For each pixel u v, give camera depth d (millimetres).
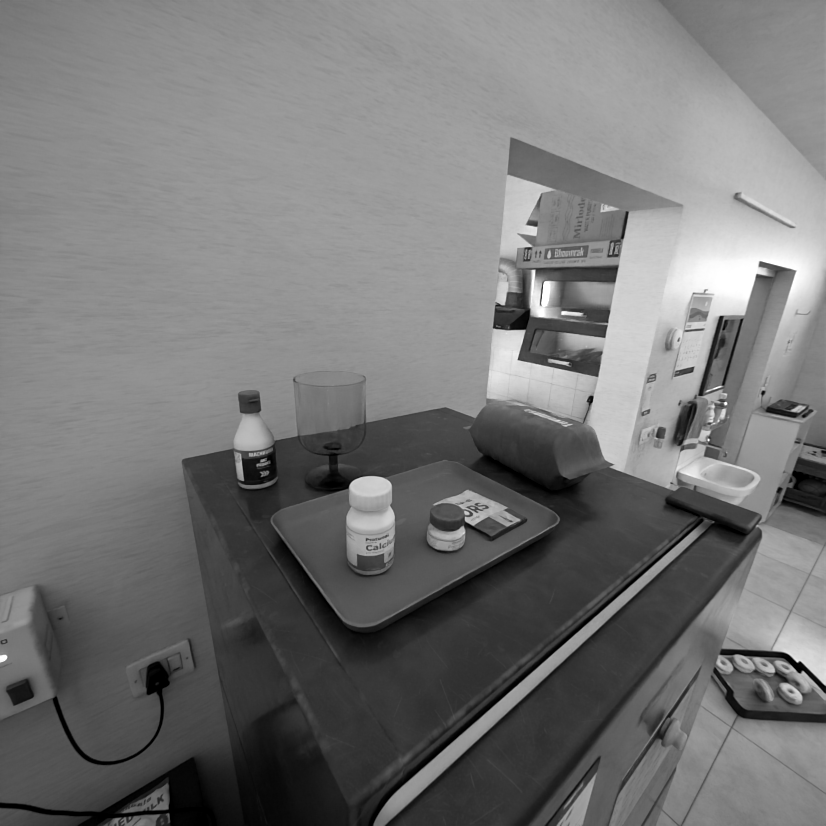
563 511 547
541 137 1051
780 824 1509
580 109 1113
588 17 1037
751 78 1587
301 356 812
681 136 1482
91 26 516
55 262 555
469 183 950
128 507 694
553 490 605
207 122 615
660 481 2432
